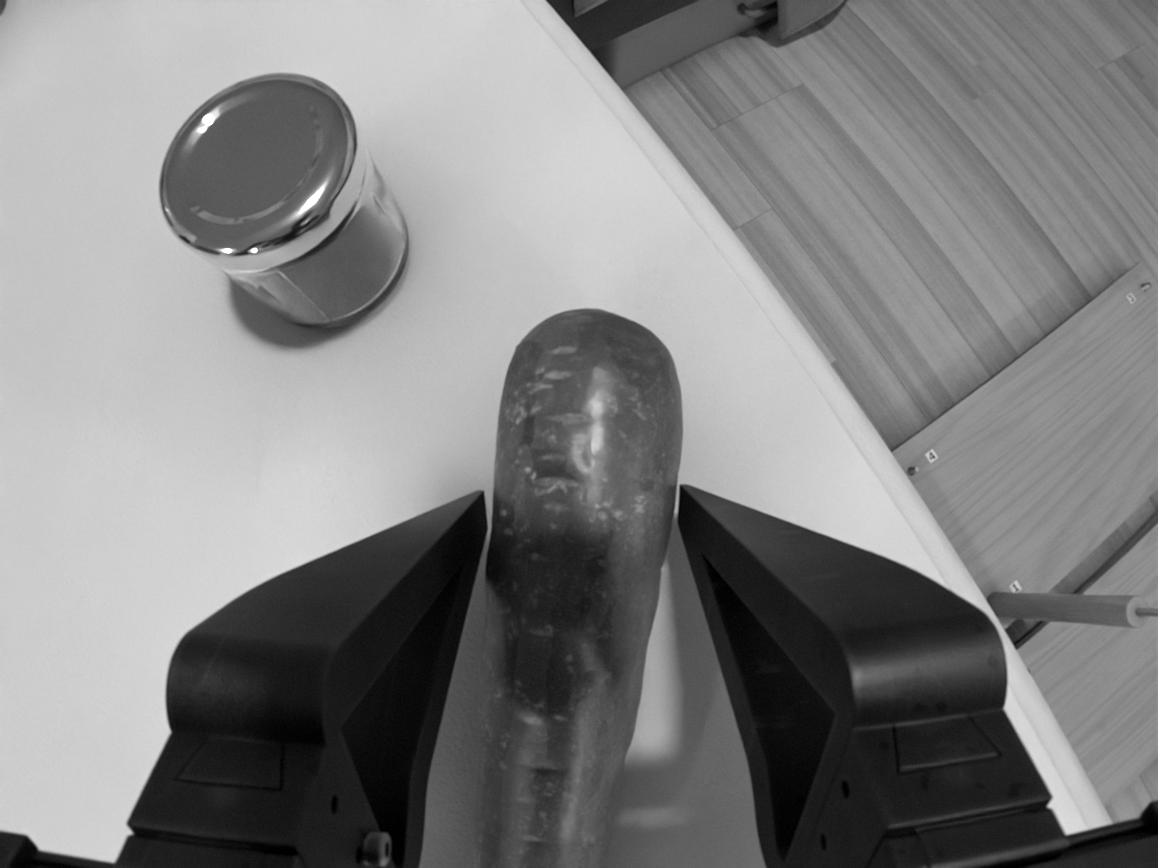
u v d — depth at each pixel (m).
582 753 0.120
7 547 0.164
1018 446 0.856
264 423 0.170
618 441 0.125
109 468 0.168
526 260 0.177
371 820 0.080
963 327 0.941
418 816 0.099
